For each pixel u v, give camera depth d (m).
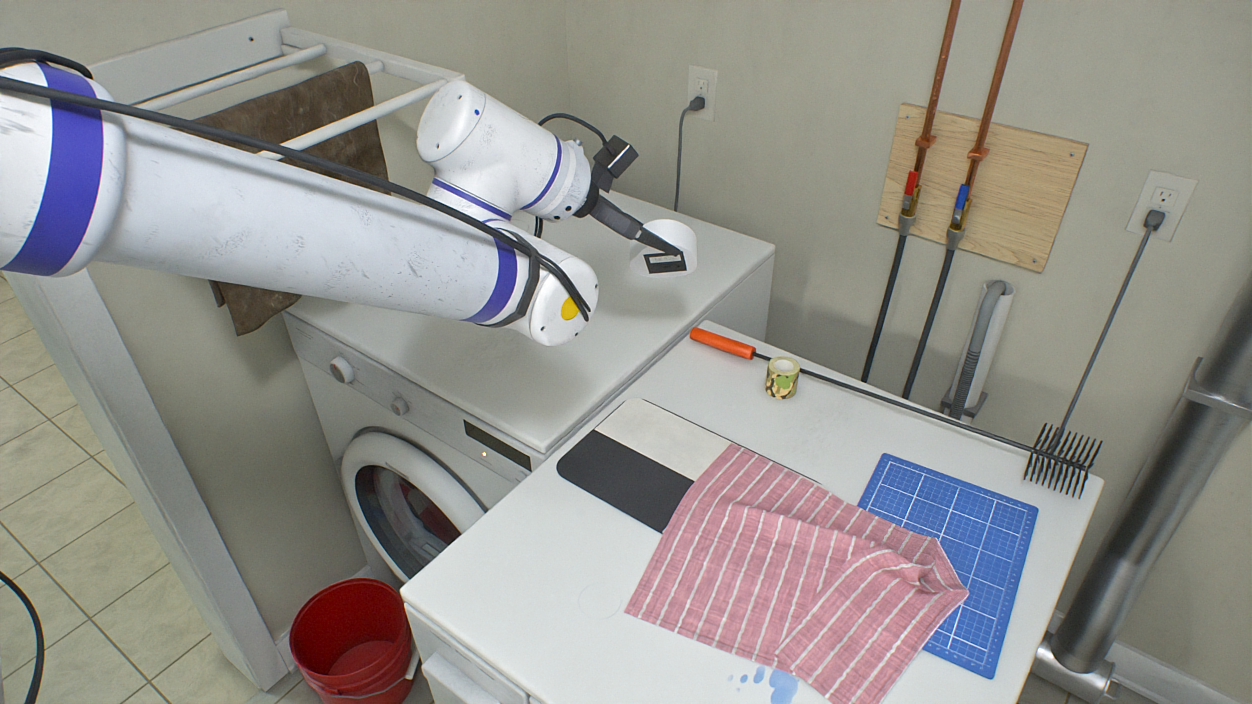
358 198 0.655
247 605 1.847
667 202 2.100
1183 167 1.363
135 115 0.482
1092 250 1.521
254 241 0.578
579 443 1.255
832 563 1.068
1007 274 1.646
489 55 1.841
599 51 1.983
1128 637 1.920
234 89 1.401
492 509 1.160
